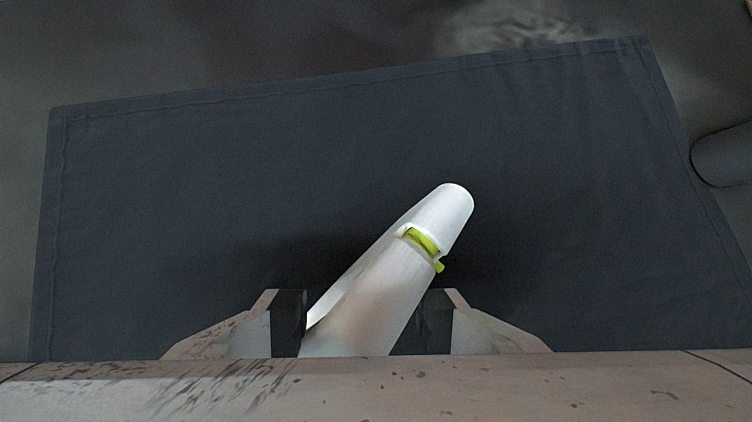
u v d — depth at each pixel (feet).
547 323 0.525
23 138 0.559
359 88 0.608
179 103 0.583
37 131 0.563
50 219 0.524
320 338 0.266
